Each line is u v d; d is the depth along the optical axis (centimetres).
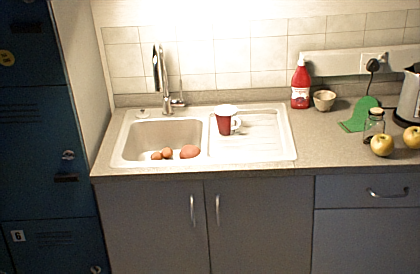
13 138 182.9
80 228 204.1
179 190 188.0
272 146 192.2
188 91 221.8
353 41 208.8
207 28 207.0
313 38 208.4
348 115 207.6
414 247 199.4
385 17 203.6
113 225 197.3
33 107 176.3
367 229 195.5
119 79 219.6
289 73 216.5
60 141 183.2
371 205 189.6
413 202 188.4
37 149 185.1
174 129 215.9
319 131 198.5
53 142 183.5
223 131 199.1
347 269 206.4
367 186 185.2
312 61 208.7
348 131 196.8
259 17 205.0
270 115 212.3
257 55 212.5
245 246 201.6
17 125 180.1
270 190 187.2
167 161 186.7
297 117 208.7
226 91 220.4
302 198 188.7
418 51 205.9
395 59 207.7
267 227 196.3
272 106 217.5
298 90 209.7
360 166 178.1
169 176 182.1
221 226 196.6
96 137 201.6
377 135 180.0
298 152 187.0
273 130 201.6
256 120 209.4
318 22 204.9
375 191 186.3
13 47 165.3
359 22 204.8
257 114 213.3
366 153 184.0
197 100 223.0
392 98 217.3
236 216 193.9
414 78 188.6
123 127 209.7
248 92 220.5
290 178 184.2
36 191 194.9
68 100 174.6
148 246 202.6
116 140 201.5
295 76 207.6
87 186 193.4
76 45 181.9
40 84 171.7
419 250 200.1
